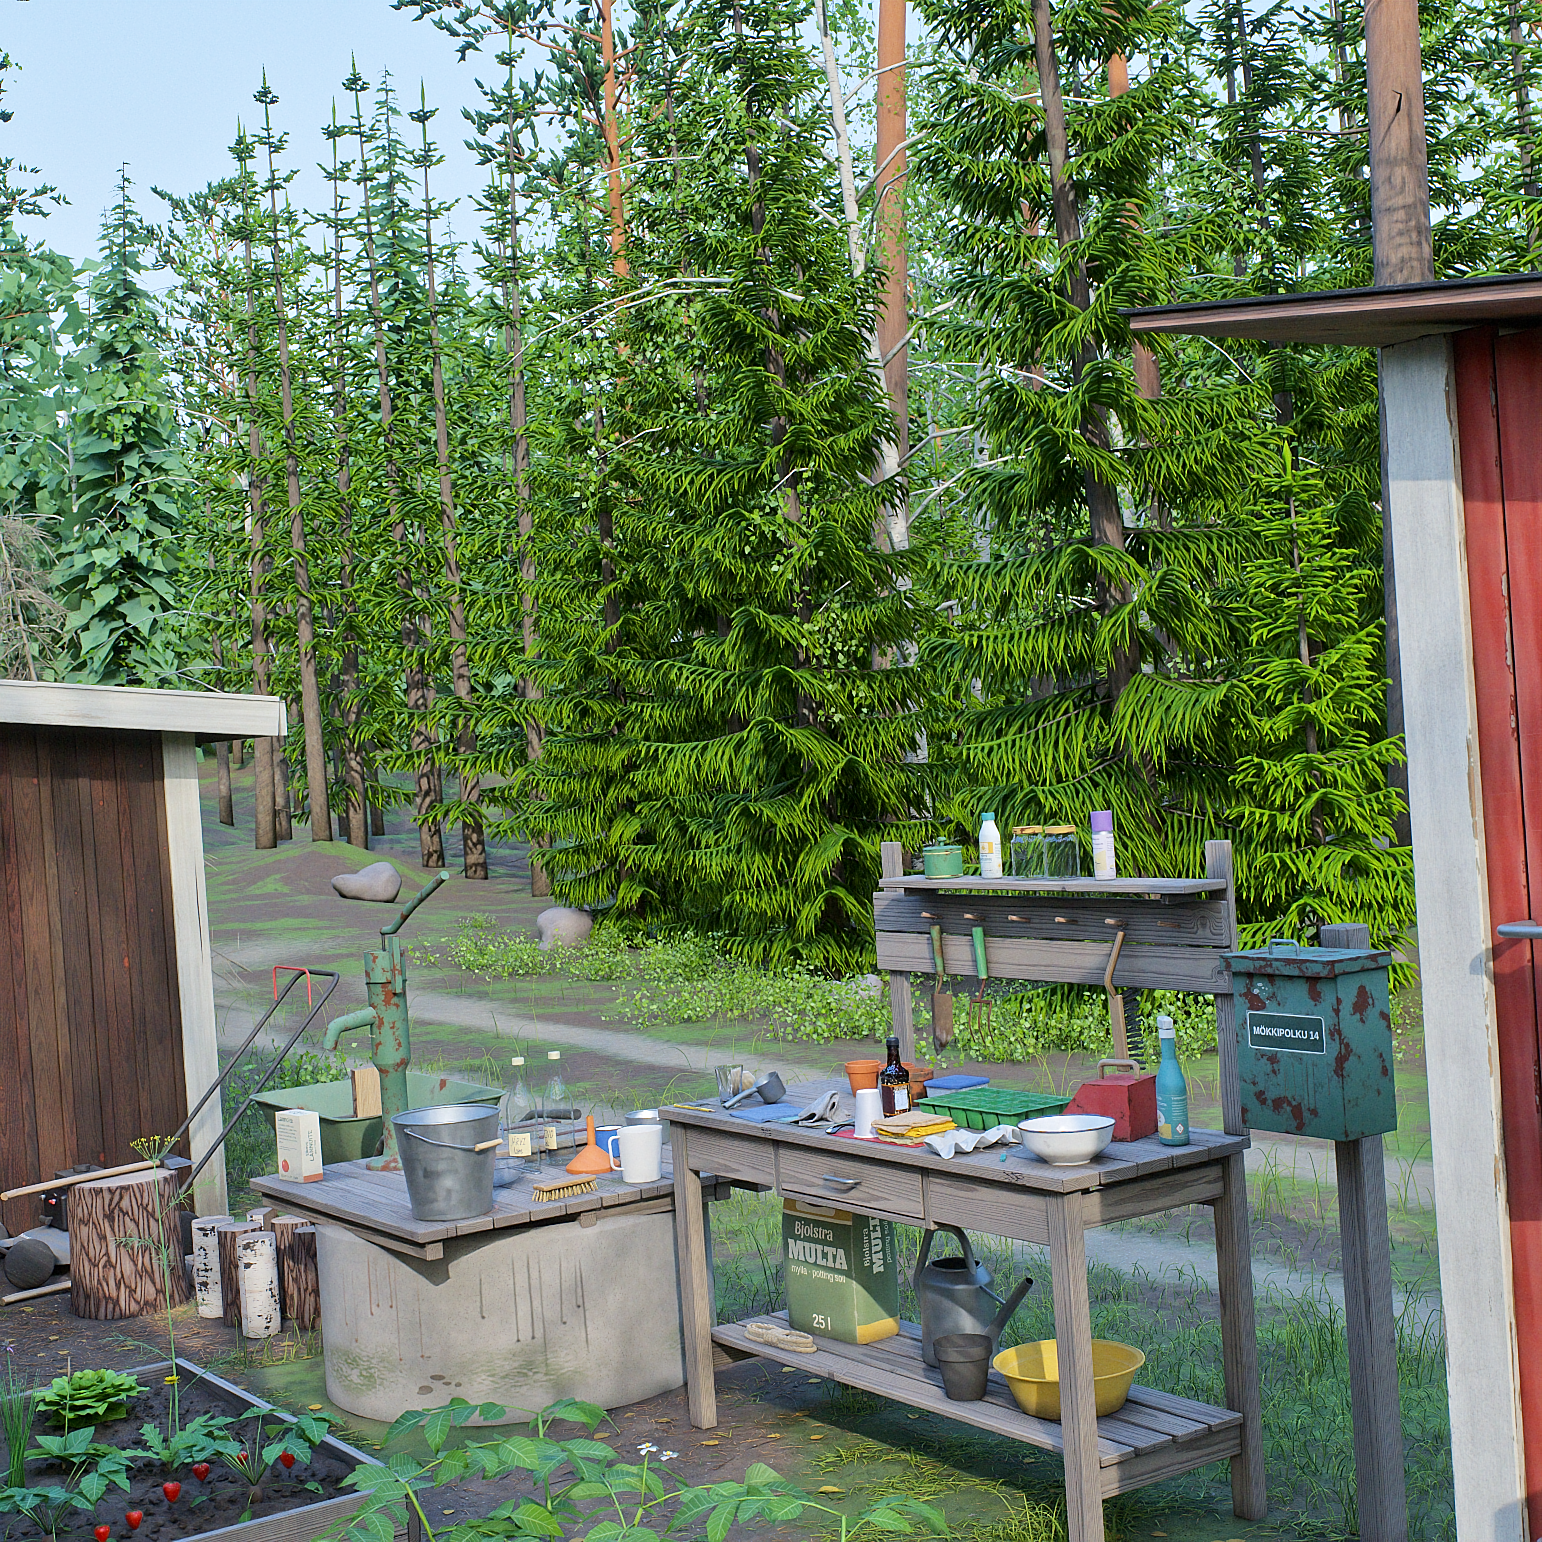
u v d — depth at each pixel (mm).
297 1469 4378
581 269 17599
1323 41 34656
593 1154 6308
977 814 13298
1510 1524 2691
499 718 28545
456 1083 7943
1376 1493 4555
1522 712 2628
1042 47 12609
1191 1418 4790
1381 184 16139
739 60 16820
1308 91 19737
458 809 31525
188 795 8840
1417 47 16227
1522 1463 2685
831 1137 5143
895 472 17846
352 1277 6032
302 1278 7009
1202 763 12753
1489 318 2647
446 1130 5722
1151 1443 4639
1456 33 21384
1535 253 12498
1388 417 2738
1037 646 12429
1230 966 4554
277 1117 6514
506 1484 5385
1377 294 2562
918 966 5666
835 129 17743
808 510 25963
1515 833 2647
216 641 48881
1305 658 12048
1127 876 20971
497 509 32293
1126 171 13285
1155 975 4976
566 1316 5903
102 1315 7339
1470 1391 2728
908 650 17856
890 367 22625
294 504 30448
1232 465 13292
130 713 8412
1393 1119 4439
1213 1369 5820
